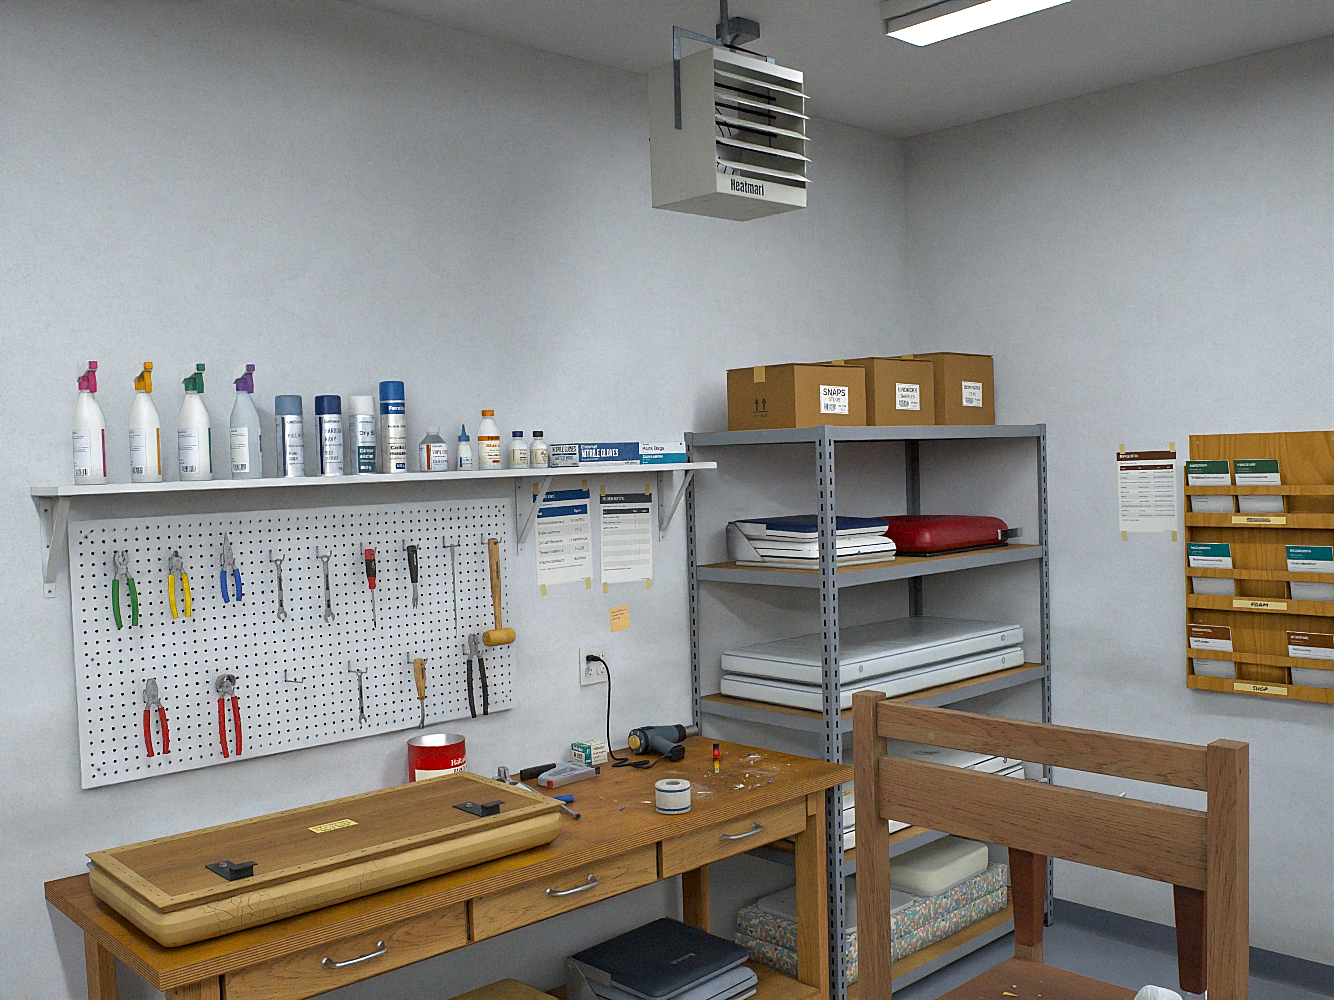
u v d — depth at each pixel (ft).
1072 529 14.600
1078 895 14.737
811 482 14.878
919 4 10.809
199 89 9.810
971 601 15.673
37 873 8.996
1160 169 13.594
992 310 15.254
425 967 11.261
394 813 9.454
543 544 12.167
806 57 12.642
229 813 10.007
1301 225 12.526
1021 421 15.033
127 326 9.446
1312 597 12.554
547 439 12.199
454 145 11.451
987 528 14.434
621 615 12.851
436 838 8.891
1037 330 14.814
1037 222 14.741
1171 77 13.442
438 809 9.539
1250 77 12.817
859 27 11.773
